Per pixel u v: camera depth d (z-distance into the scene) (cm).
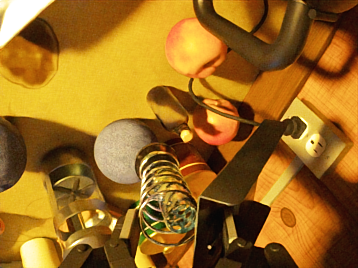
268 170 56.6
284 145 53.8
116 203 62.9
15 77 35.3
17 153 34.8
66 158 44.2
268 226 56.2
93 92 42.5
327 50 46.3
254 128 56.7
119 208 64.7
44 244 58.0
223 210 20.7
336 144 41.6
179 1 39.0
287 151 53.3
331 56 45.7
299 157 46.8
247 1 43.7
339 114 44.9
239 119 42.0
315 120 44.5
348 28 42.9
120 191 60.8
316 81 48.2
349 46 43.3
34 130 41.9
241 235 18.5
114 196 61.0
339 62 44.6
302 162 49.2
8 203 48.7
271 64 24.9
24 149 36.7
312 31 46.1
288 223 52.5
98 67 40.2
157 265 83.8
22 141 36.7
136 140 43.4
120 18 36.9
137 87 45.6
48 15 32.4
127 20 37.6
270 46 24.7
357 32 41.7
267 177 56.7
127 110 47.7
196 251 18.0
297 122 45.1
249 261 16.5
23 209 51.4
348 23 42.8
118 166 43.1
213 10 32.1
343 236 43.7
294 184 51.8
